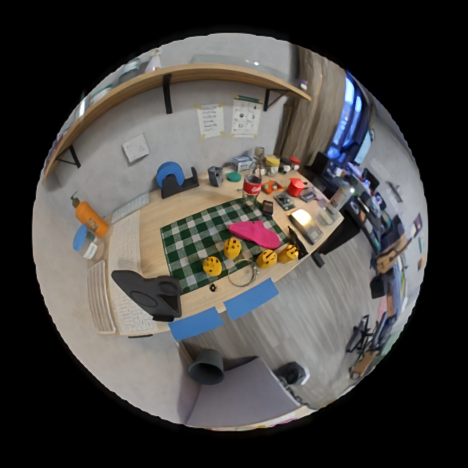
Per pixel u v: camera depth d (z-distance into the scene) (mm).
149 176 384
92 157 143
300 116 325
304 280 918
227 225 329
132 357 159
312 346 542
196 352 576
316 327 652
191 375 311
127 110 115
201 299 227
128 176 321
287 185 454
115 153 213
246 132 413
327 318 679
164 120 233
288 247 247
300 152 529
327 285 868
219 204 371
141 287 125
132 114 142
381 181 795
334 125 363
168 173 325
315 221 354
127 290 126
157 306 154
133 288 125
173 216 343
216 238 307
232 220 339
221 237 308
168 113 215
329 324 636
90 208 208
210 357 464
